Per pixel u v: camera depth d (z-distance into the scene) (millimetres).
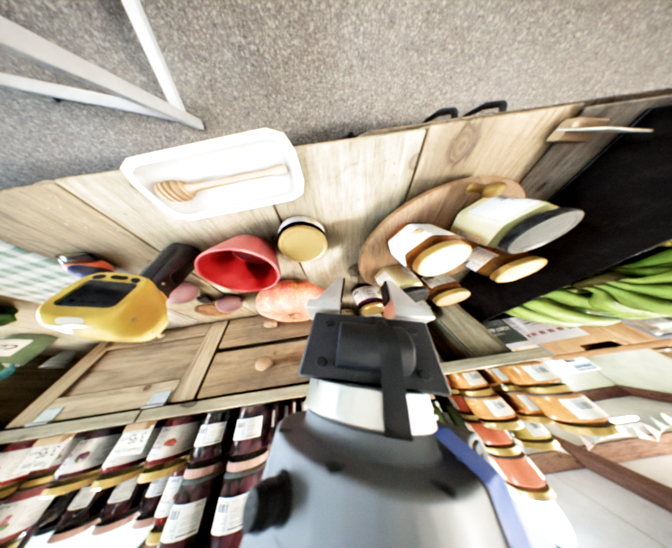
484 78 462
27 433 298
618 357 4386
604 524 1905
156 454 279
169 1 318
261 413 313
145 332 171
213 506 239
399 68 426
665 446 2664
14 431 303
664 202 178
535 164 213
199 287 340
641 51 458
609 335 842
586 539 1807
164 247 244
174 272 207
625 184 197
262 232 244
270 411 329
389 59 412
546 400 270
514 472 294
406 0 349
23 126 425
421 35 388
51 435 292
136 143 480
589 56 453
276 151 162
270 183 187
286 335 419
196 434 325
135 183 161
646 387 4088
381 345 72
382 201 227
